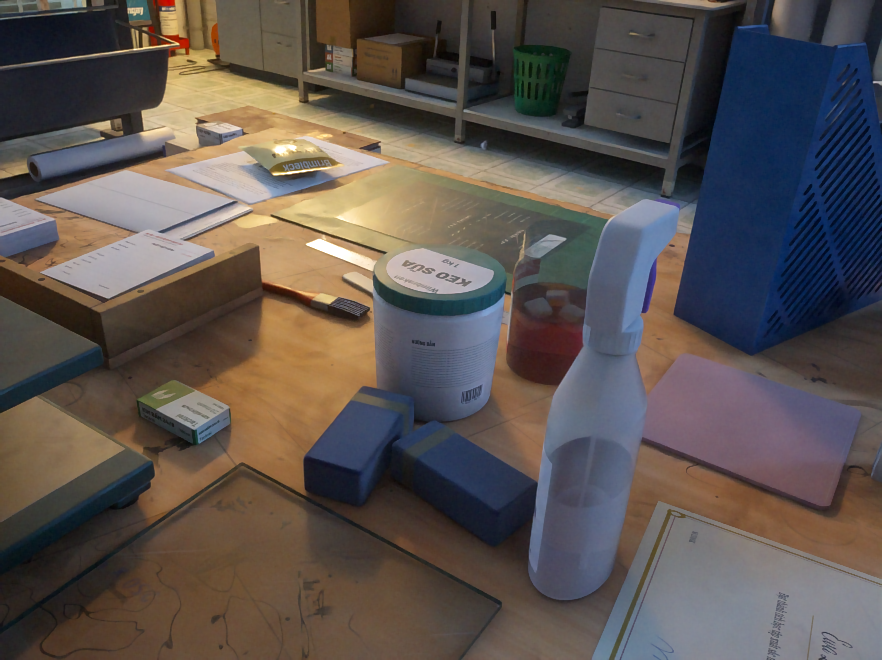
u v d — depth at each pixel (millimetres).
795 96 721
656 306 919
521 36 4207
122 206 1095
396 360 676
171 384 701
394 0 4550
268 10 4832
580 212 1168
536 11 4227
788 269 799
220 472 628
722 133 793
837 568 569
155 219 1060
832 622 526
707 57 3427
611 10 3350
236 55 5149
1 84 2661
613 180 3691
